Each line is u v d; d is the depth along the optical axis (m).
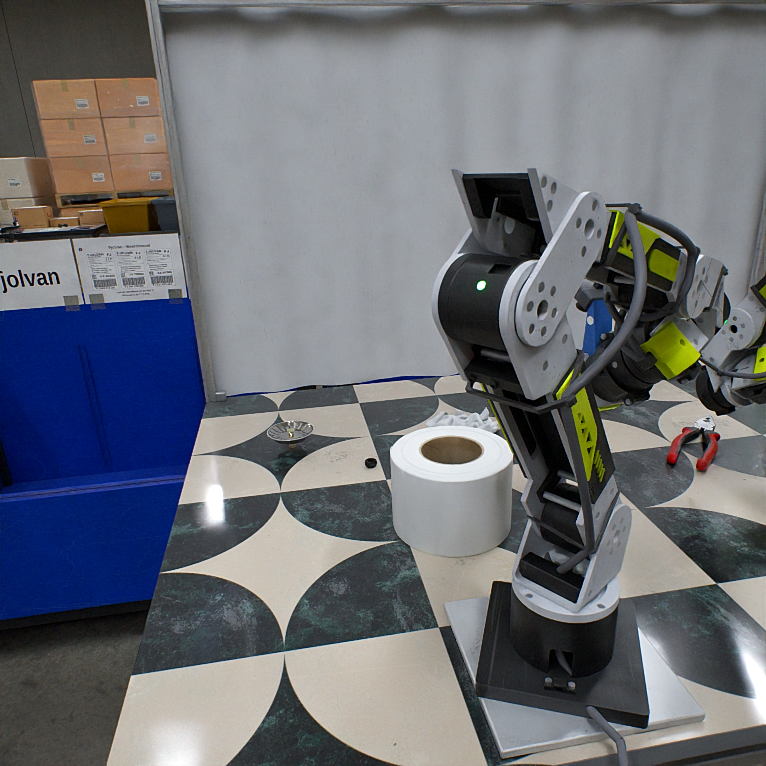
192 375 2.350
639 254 0.379
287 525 0.820
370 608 0.663
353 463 0.978
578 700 0.513
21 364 2.231
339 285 1.248
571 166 1.249
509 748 0.491
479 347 0.419
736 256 1.375
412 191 1.212
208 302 1.212
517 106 1.193
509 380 0.394
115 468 2.425
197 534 0.808
